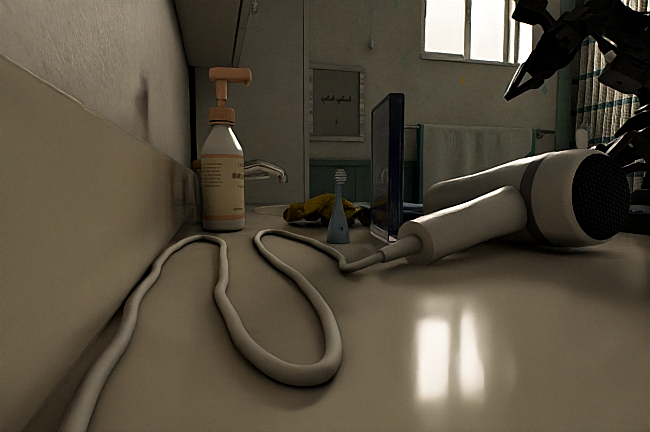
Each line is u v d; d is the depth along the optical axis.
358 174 1.879
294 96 1.339
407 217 0.572
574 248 0.378
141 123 0.390
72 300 0.127
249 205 1.136
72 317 0.127
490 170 0.419
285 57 1.322
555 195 0.331
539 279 0.256
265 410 0.109
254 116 1.311
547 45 0.697
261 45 1.300
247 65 1.294
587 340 0.157
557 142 2.144
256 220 0.671
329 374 0.122
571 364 0.136
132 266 0.220
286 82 1.329
